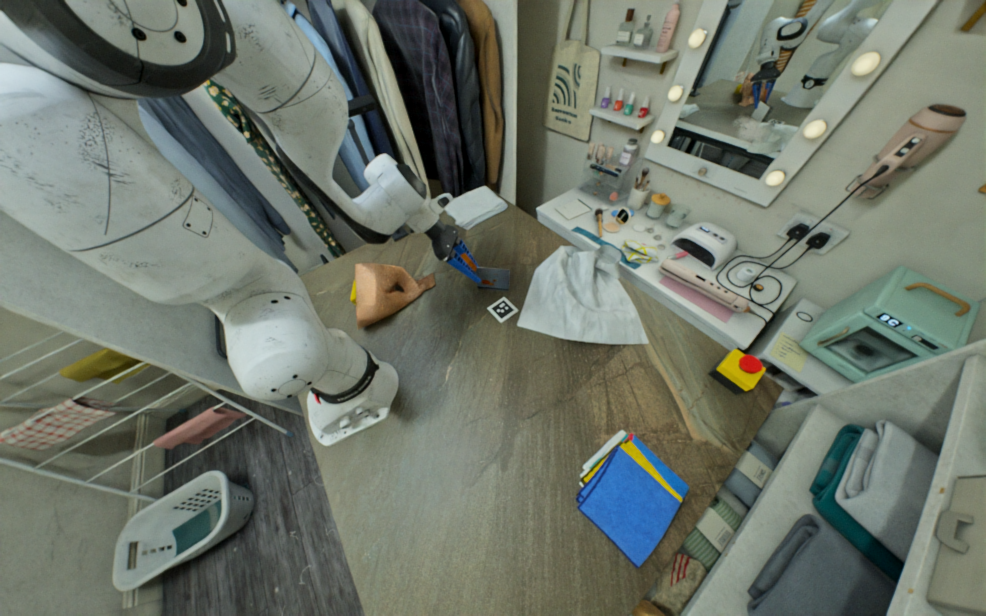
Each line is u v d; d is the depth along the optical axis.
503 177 1.358
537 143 1.656
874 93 0.611
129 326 0.816
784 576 0.459
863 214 0.727
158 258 0.220
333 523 1.187
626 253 1.058
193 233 0.235
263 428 1.472
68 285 0.706
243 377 0.288
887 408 0.559
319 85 0.295
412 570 0.441
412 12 0.778
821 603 0.430
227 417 1.229
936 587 0.257
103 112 0.183
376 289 0.728
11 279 0.586
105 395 1.268
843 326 0.697
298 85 0.279
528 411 0.589
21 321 0.931
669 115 0.974
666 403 0.574
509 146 1.192
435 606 0.412
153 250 0.215
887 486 0.461
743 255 1.012
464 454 0.547
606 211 1.248
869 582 0.427
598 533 0.453
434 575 0.436
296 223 1.332
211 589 1.060
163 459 1.389
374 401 0.561
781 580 0.457
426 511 0.492
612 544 0.442
